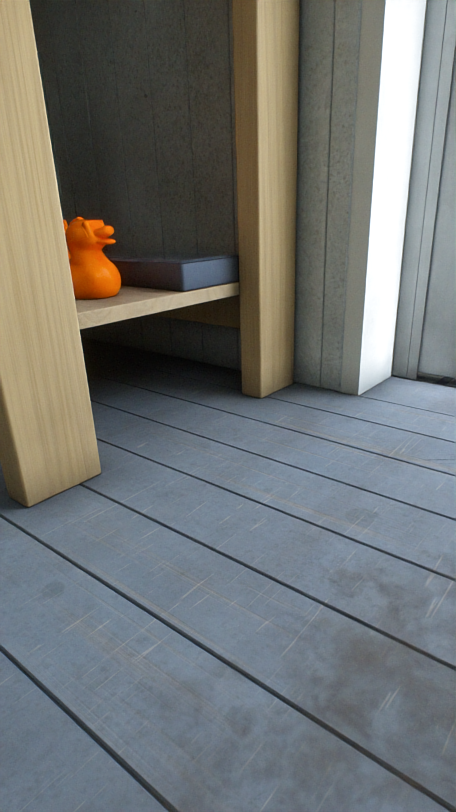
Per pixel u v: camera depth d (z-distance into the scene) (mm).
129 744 279
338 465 570
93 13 847
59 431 509
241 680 315
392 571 404
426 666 321
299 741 278
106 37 846
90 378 885
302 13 641
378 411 714
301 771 264
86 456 542
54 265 463
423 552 425
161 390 818
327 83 650
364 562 415
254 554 428
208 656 332
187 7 737
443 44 662
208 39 733
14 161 416
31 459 492
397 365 846
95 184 979
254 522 471
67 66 923
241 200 676
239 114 637
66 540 453
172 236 900
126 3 800
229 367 917
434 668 319
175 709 298
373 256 706
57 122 988
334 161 677
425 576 398
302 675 317
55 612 372
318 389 804
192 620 362
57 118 985
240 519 476
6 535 462
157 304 618
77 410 519
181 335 968
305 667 323
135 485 540
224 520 476
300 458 588
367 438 633
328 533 453
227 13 703
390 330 811
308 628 352
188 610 371
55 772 266
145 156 878
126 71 844
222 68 734
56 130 998
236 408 737
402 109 672
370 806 248
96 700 305
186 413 724
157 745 278
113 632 353
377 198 676
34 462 495
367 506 491
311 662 326
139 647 341
